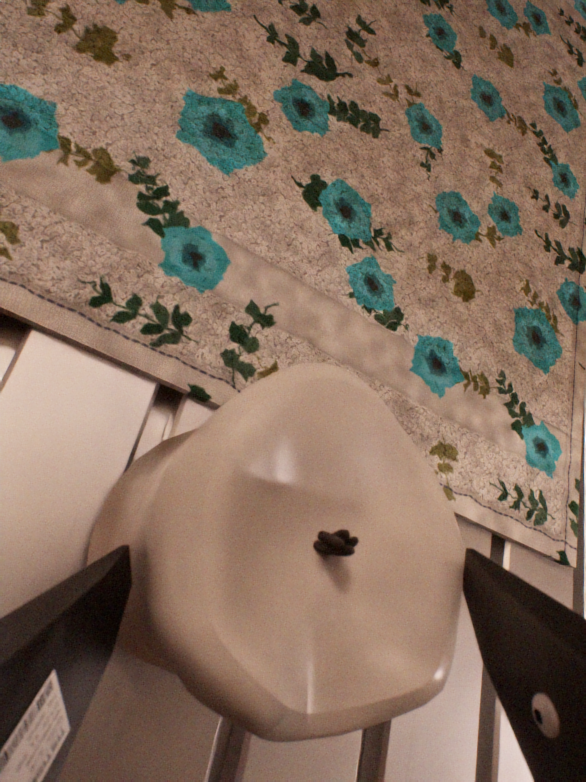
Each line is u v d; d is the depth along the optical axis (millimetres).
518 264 275
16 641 83
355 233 226
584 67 367
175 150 194
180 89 203
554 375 265
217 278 189
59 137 175
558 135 328
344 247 221
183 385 172
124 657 148
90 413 161
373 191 238
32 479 149
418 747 183
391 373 215
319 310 206
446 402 226
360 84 253
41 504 148
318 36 247
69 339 161
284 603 103
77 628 96
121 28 197
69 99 180
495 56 317
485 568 109
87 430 159
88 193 174
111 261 172
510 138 302
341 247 220
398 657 107
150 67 199
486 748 201
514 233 280
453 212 261
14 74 173
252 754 157
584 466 267
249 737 159
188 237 187
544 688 88
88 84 185
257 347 189
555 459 249
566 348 276
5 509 144
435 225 252
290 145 222
